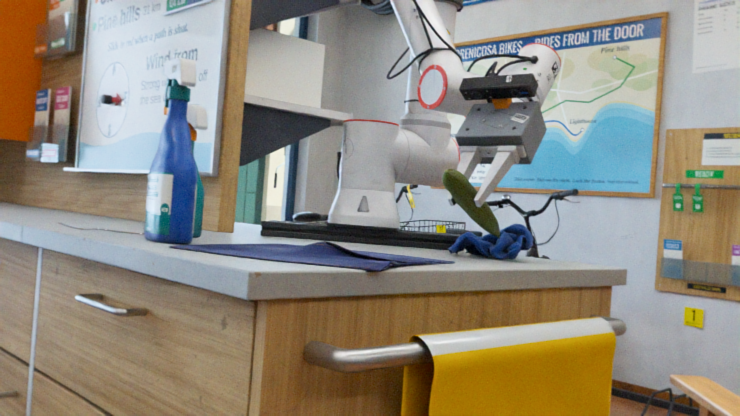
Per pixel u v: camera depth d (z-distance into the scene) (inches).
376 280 32.72
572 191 144.84
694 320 151.29
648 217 160.01
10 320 51.40
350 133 57.04
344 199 56.76
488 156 45.52
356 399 32.76
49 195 84.30
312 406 30.97
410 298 34.93
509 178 187.43
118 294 39.00
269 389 29.35
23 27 86.89
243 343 30.15
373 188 56.42
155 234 39.84
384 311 33.74
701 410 74.50
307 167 230.54
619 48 167.13
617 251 164.86
